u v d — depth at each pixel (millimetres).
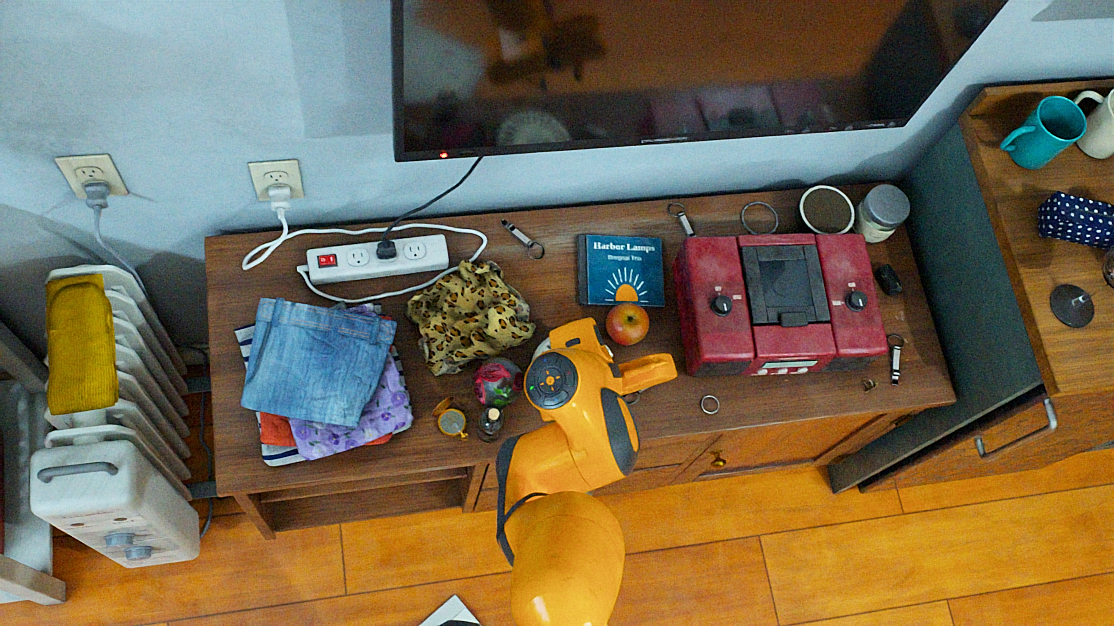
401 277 1703
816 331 1658
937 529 2338
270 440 1536
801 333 1653
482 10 1103
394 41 1131
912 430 1961
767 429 1831
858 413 1734
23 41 1209
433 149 1353
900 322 1805
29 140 1394
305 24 1261
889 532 2319
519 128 1339
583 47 1195
